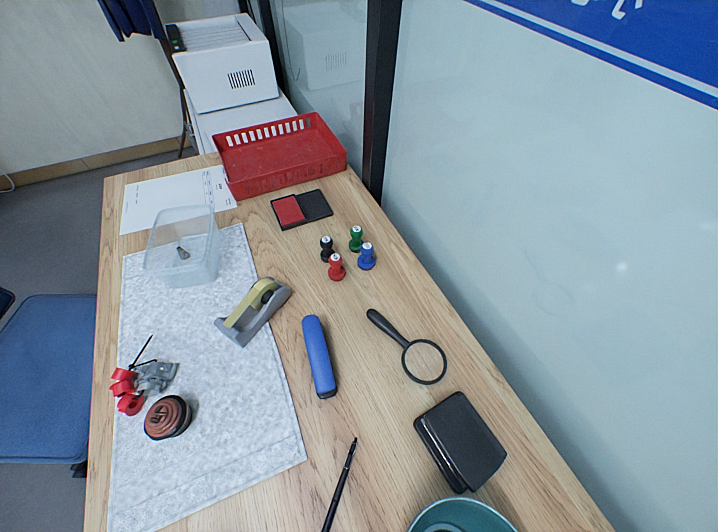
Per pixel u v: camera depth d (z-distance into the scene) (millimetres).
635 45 266
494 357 619
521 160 413
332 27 787
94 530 421
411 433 489
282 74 1519
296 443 478
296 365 555
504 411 508
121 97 1847
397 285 656
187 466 461
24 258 1623
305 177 847
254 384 532
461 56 446
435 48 489
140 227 761
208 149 1149
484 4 384
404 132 660
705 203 259
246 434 486
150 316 611
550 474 456
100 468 464
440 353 559
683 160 263
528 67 360
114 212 794
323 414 506
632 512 444
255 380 536
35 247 1668
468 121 477
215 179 871
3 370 811
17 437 722
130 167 2089
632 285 336
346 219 775
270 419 499
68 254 1637
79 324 884
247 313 589
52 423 741
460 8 419
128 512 429
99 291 651
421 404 515
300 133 1001
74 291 1499
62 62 1628
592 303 388
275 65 1475
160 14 1644
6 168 1877
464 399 484
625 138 296
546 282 445
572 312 421
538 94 360
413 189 709
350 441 483
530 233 441
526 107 380
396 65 603
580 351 431
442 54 480
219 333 588
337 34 797
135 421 498
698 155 253
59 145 1900
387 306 626
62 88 1706
